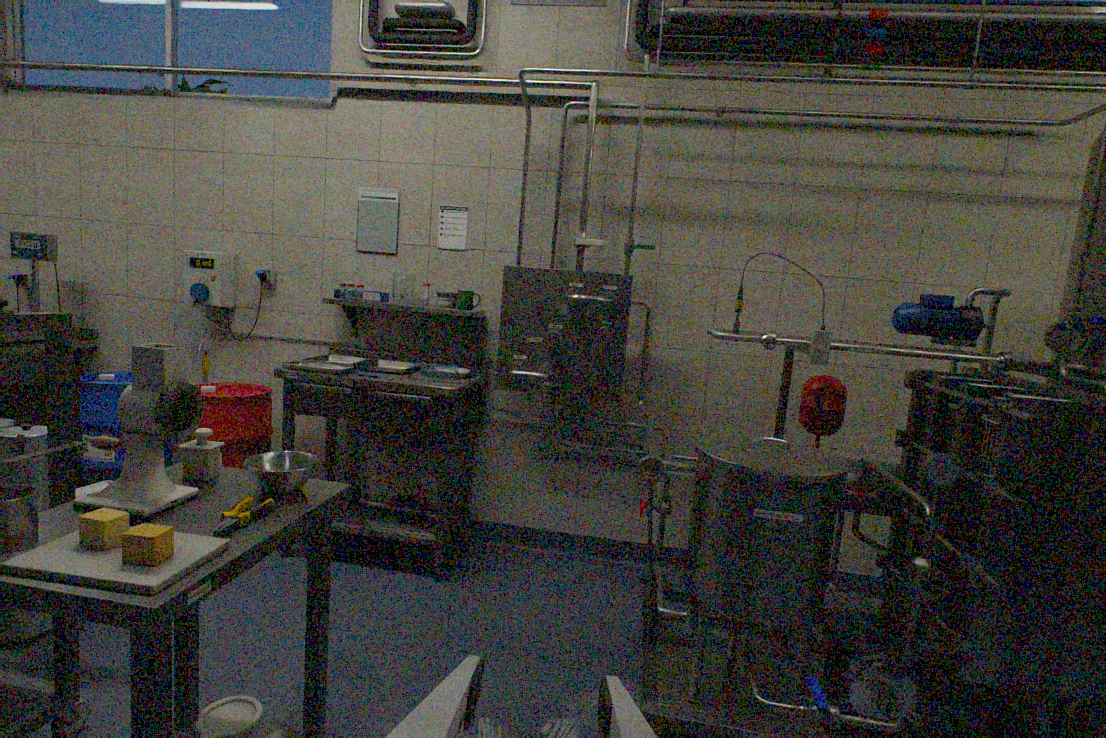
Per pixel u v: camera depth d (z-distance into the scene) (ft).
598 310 9.320
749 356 9.648
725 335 6.739
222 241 10.788
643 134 9.497
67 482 5.238
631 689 7.059
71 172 11.080
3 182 11.318
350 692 6.610
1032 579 5.283
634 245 9.236
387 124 10.092
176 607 3.038
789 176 9.248
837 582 9.849
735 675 6.665
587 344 9.407
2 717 5.116
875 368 9.384
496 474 10.523
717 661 6.897
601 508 10.310
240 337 10.955
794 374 9.576
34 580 3.048
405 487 10.811
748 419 9.766
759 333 7.271
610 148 9.597
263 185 10.548
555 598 8.987
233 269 10.699
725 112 9.115
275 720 6.113
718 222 9.482
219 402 9.452
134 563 3.180
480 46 9.519
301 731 5.996
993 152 8.795
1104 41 8.236
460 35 9.516
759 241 9.423
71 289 11.366
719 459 5.739
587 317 9.358
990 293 6.670
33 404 11.792
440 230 10.149
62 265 11.335
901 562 7.076
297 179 10.442
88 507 3.894
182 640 4.970
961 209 8.945
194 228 10.841
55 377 5.069
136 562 3.179
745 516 5.621
